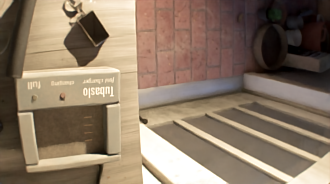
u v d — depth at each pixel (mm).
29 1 246
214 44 1511
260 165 777
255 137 1015
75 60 380
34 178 379
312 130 1046
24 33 254
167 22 1332
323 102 1167
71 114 364
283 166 784
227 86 1622
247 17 1600
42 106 321
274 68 1756
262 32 1622
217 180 513
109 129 377
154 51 1331
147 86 1354
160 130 1129
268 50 1765
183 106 1397
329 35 1893
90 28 367
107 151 384
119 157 395
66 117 361
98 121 387
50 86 322
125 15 403
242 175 758
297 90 1313
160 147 670
